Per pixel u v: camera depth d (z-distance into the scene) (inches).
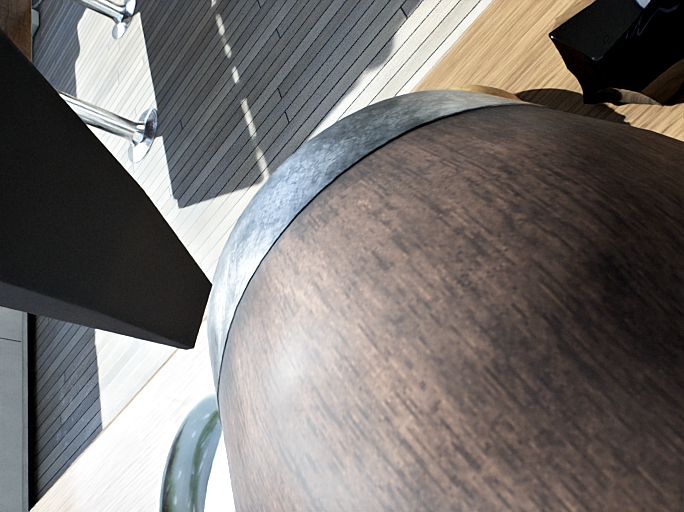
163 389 16.32
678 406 3.40
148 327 3.54
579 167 4.49
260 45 89.06
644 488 3.25
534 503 3.41
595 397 3.52
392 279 4.35
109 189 3.56
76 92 138.90
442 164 4.93
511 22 11.20
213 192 88.51
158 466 15.64
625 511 3.23
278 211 5.80
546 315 3.78
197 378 15.36
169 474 13.65
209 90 96.42
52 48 159.59
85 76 137.27
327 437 4.20
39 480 105.57
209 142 92.63
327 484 4.12
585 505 3.31
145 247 3.63
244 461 5.11
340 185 5.42
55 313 3.36
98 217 3.47
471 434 3.66
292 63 82.36
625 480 3.29
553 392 3.59
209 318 6.62
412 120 5.75
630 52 8.36
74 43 148.09
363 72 71.85
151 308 3.58
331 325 4.48
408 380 3.94
